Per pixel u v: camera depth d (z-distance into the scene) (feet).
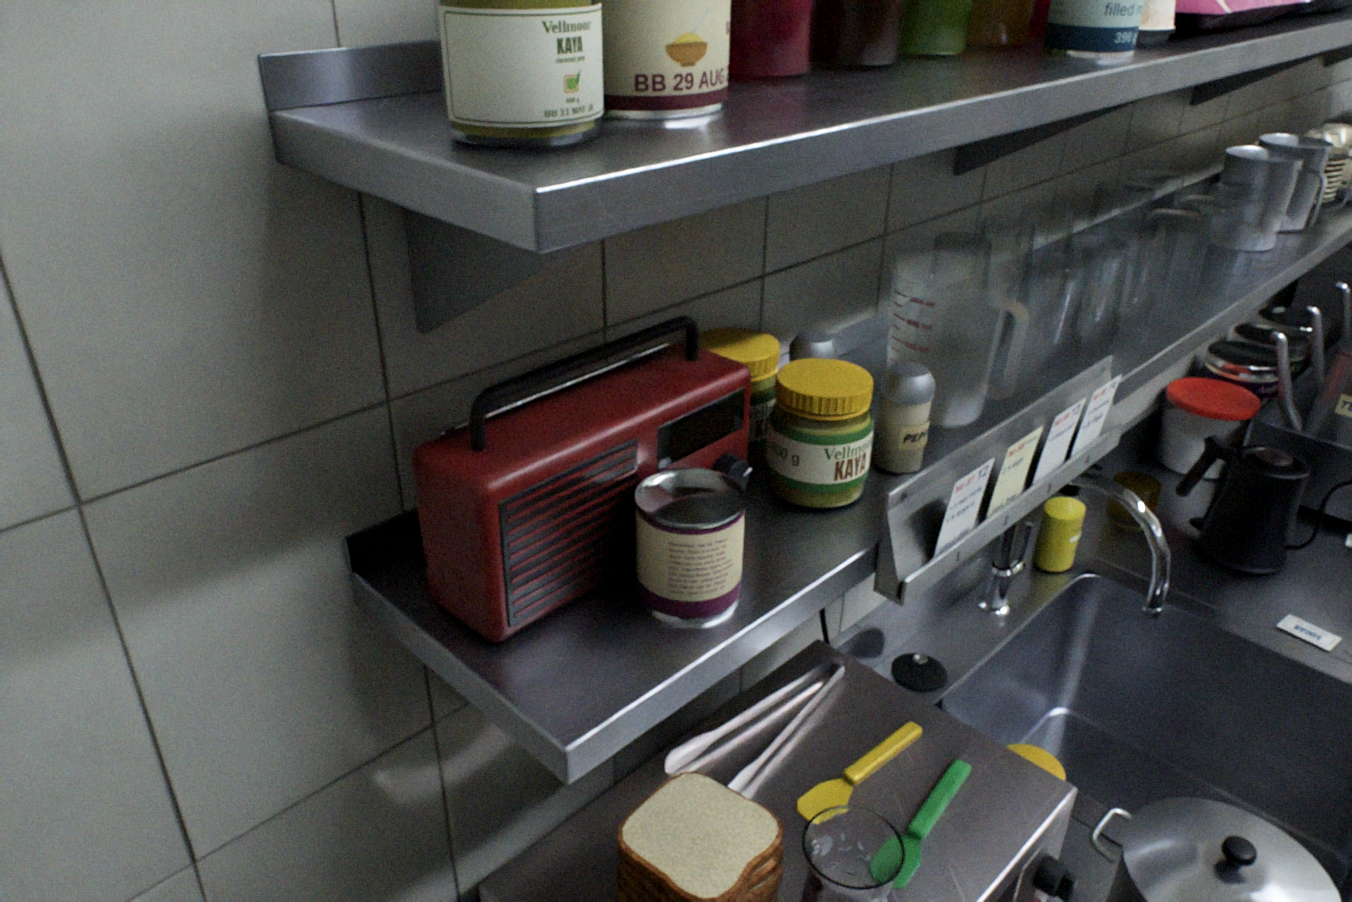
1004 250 4.209
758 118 1.855
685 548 2.113
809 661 3.699
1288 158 4.717
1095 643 5.488
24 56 1.569
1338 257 7.146
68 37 1.602
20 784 1.974
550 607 2.192
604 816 3.054
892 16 3.095
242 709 2.285
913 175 3.509
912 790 3.161
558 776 1.929
